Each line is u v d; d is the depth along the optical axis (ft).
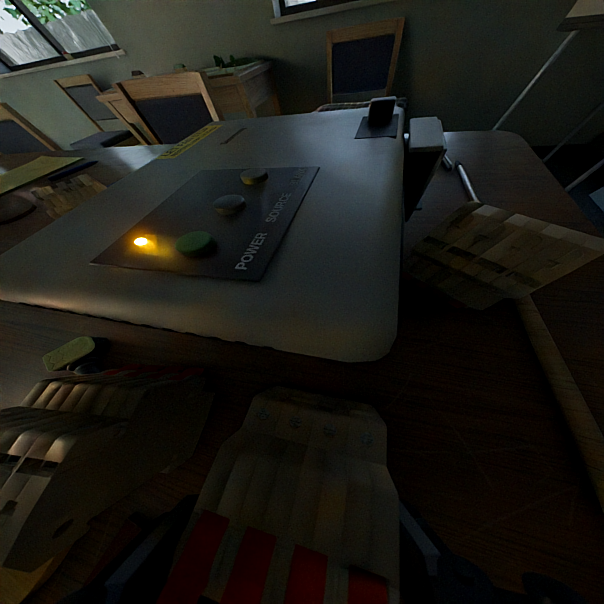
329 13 3.270
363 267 0.201
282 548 0.173
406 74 3.843
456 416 0.371
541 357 0.392
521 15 3.021
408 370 0.427
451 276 0.391
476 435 0.353
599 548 0.270
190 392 0.368
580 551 0.271
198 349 0.513
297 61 3.919
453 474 0.328
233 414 0.417
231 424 0.406
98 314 0.243
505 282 0.304
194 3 3.430
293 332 0.175
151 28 3.810
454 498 0.312
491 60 3.498
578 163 4.550
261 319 0.183
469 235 0.325
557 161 4.710
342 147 0.384
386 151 0.352
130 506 0.351
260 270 0.210
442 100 4.127
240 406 0.424
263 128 0.514
